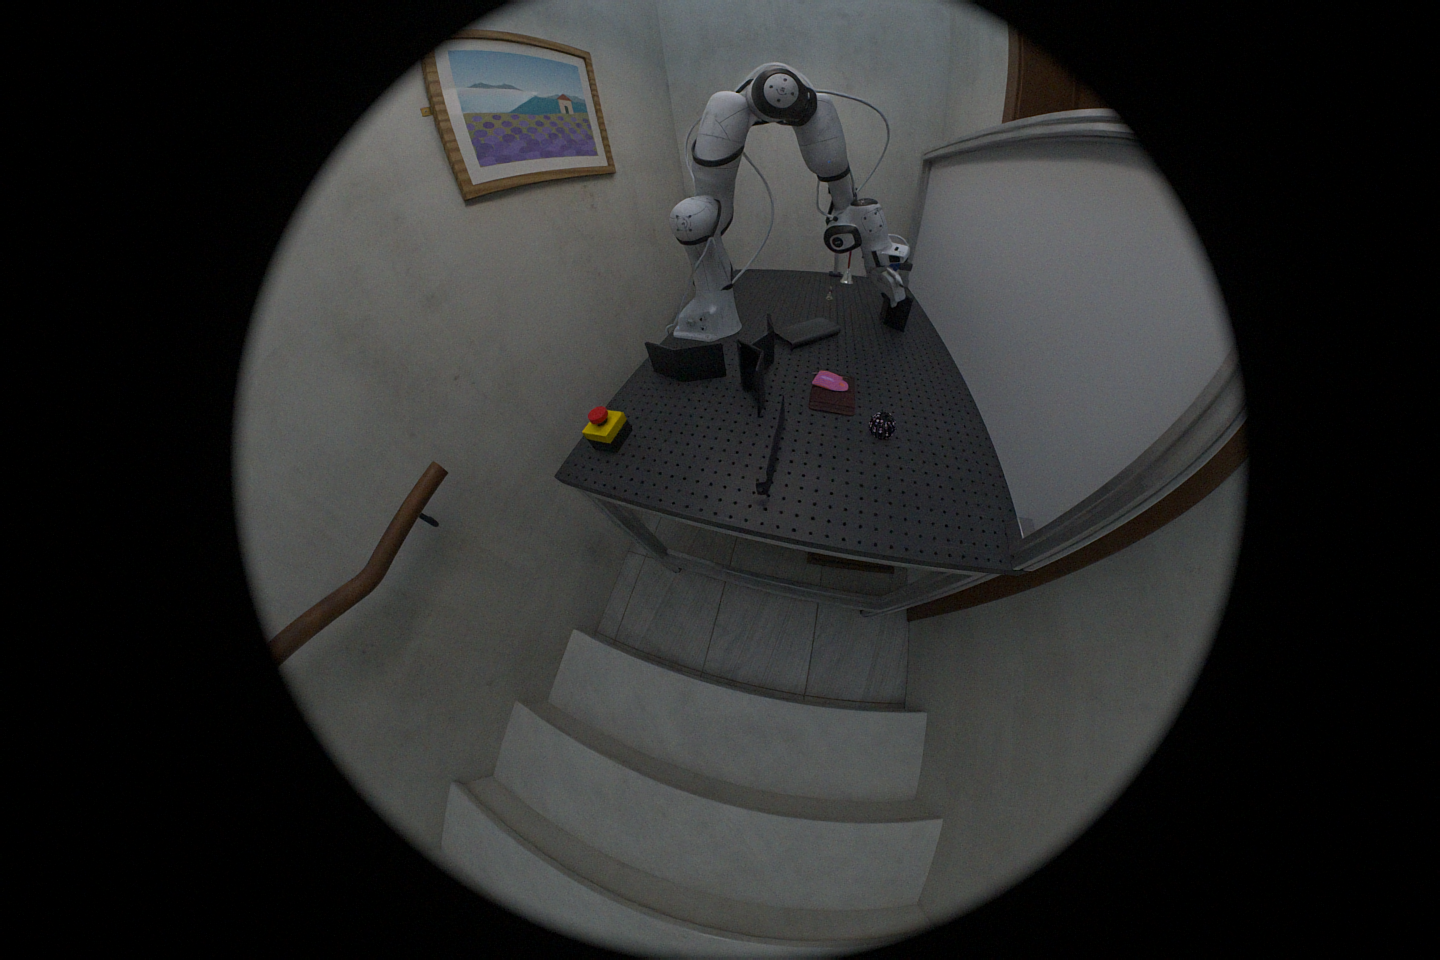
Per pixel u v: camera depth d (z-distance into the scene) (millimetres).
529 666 598
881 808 373
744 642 913
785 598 1006
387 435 274
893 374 600
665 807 369
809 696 767
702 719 631
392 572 275
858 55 412
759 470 456
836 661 833
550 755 428
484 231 352
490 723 412
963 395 540
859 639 871
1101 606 202
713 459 479
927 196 709
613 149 578
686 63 537
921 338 713
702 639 928
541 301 566
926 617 754
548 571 713
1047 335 285
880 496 404
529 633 618
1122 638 143
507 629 543
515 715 487
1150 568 134
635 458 497
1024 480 338
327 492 167
